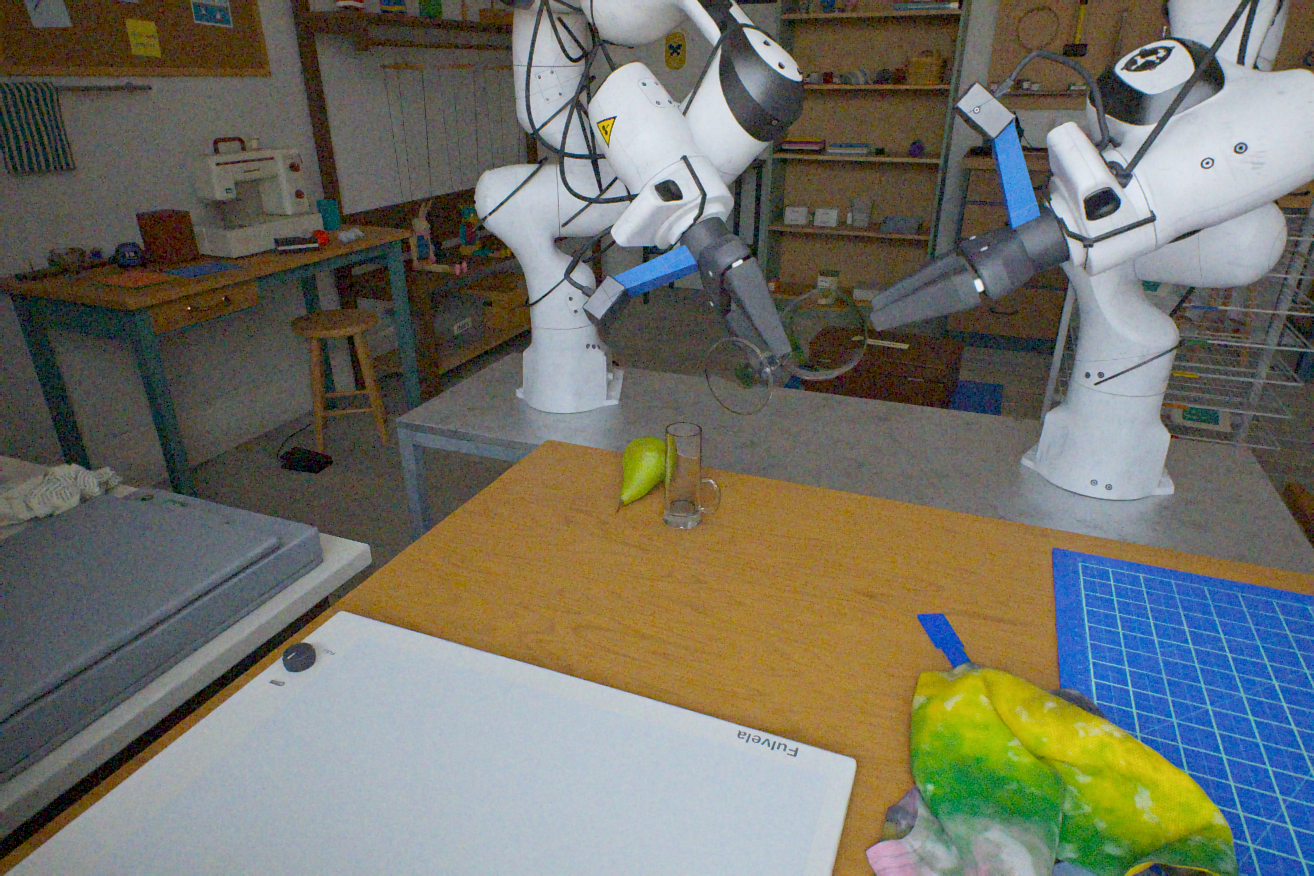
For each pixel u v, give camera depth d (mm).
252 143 2599
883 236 4373
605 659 669
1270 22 762
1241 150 598
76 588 823
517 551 818
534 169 1248
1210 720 605
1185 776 511
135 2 2490
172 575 843
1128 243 639
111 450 2622
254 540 904
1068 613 721
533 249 1267
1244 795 544
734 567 792
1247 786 550
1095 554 814
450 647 658
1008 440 1264
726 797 522
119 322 2143
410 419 1342
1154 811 512
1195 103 629
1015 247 646
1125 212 619
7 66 2208
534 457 1017
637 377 1525
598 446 1245
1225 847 474
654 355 4026
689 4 855
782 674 652
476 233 3775
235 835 499
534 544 830
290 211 2692
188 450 2871
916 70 4057
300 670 632
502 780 535
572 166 1224
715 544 830
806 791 527
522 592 754
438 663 640
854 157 4280
